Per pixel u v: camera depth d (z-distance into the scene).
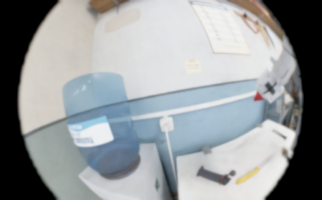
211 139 0.540
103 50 0.516
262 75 0.148
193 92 0.508
